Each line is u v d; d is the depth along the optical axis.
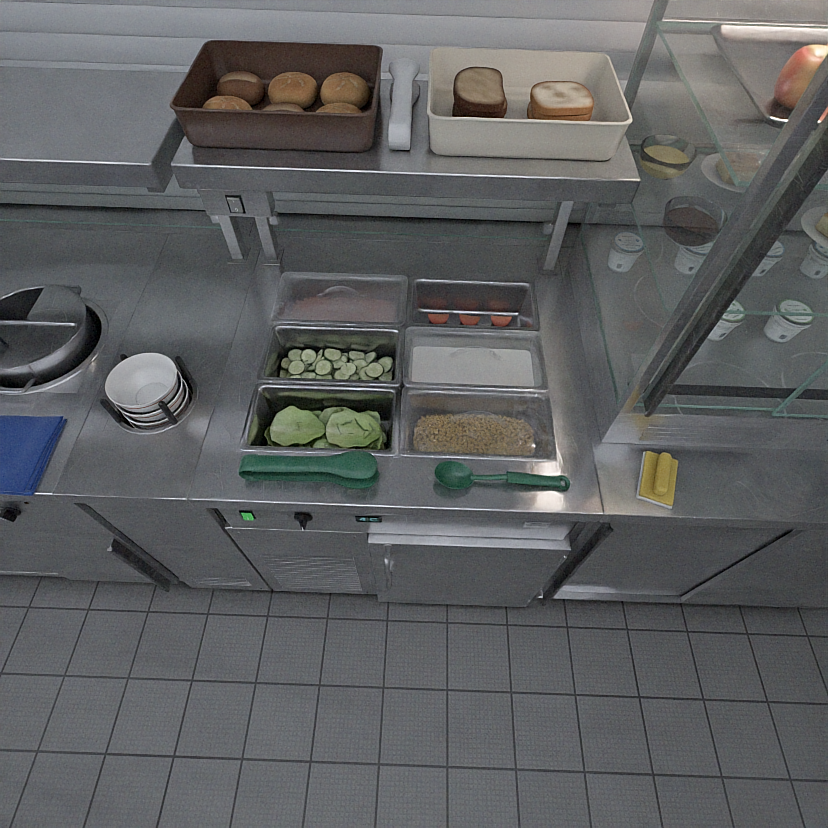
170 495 1.009
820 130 0.555
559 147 0.870
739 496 1.028
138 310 1.273
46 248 1.389
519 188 0.885
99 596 1.774
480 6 1.058
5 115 0.944
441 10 1.066
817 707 1.628
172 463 1.047
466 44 1.116
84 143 0.899
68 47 1.143
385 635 1.721
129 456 1.054
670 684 1.656
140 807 1.464
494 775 1.518
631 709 1.616
